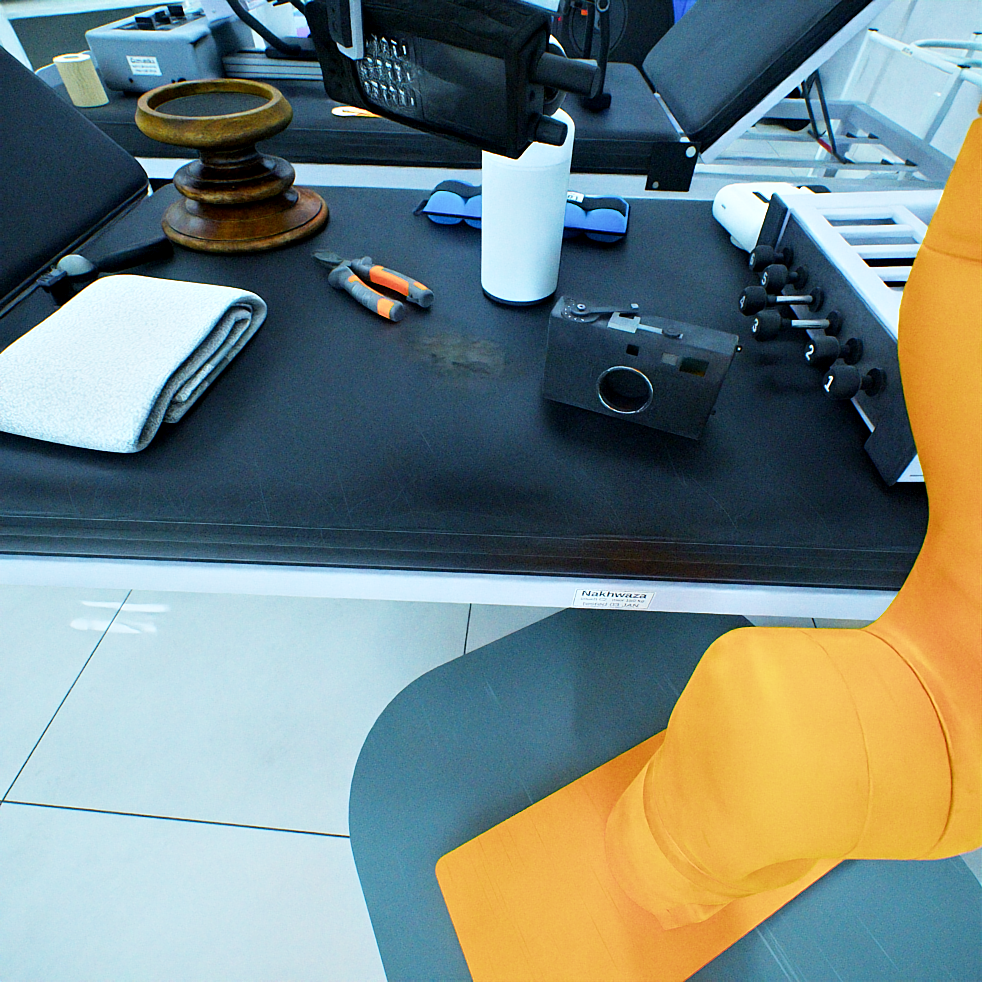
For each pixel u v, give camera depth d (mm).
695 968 405
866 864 459
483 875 439
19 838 708
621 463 458
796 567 434
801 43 957
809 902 441
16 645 883
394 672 868
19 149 698
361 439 469
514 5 1874
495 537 424
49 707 820
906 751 197
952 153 2055
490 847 452
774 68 985
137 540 436
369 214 783
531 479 443
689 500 432
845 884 450
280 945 644
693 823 273
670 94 1243
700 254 726
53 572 476
